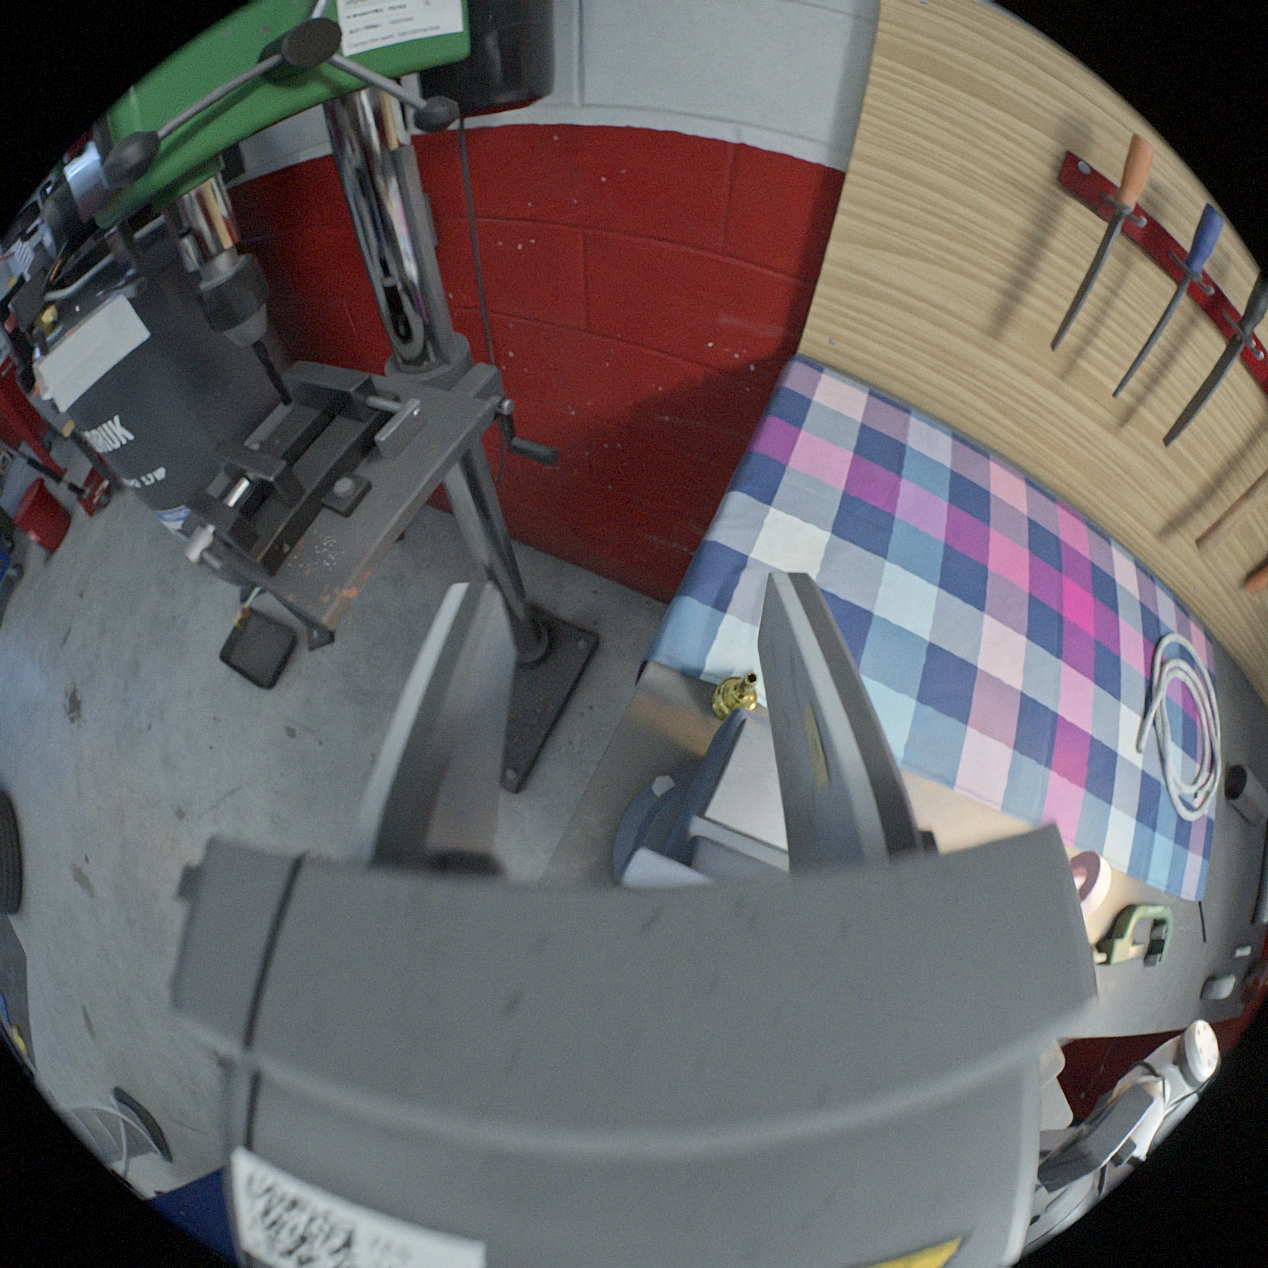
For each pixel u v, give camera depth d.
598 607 1.453
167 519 0.835
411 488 0.432
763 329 0.618
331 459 0.411
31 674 1.300
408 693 0.073
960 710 0.416
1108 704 0.415
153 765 1.215
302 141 0.460
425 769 0.063
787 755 0.085
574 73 0.337
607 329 0.733
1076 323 0.331
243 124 0.119
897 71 0.196
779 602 0.089
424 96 0.279
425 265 0.390
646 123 0.391
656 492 1.054
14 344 0.897
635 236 0.560
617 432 0.945
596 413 0.922
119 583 1.490
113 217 0.110
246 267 0.237
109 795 1.150
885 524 0.492
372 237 0.341
